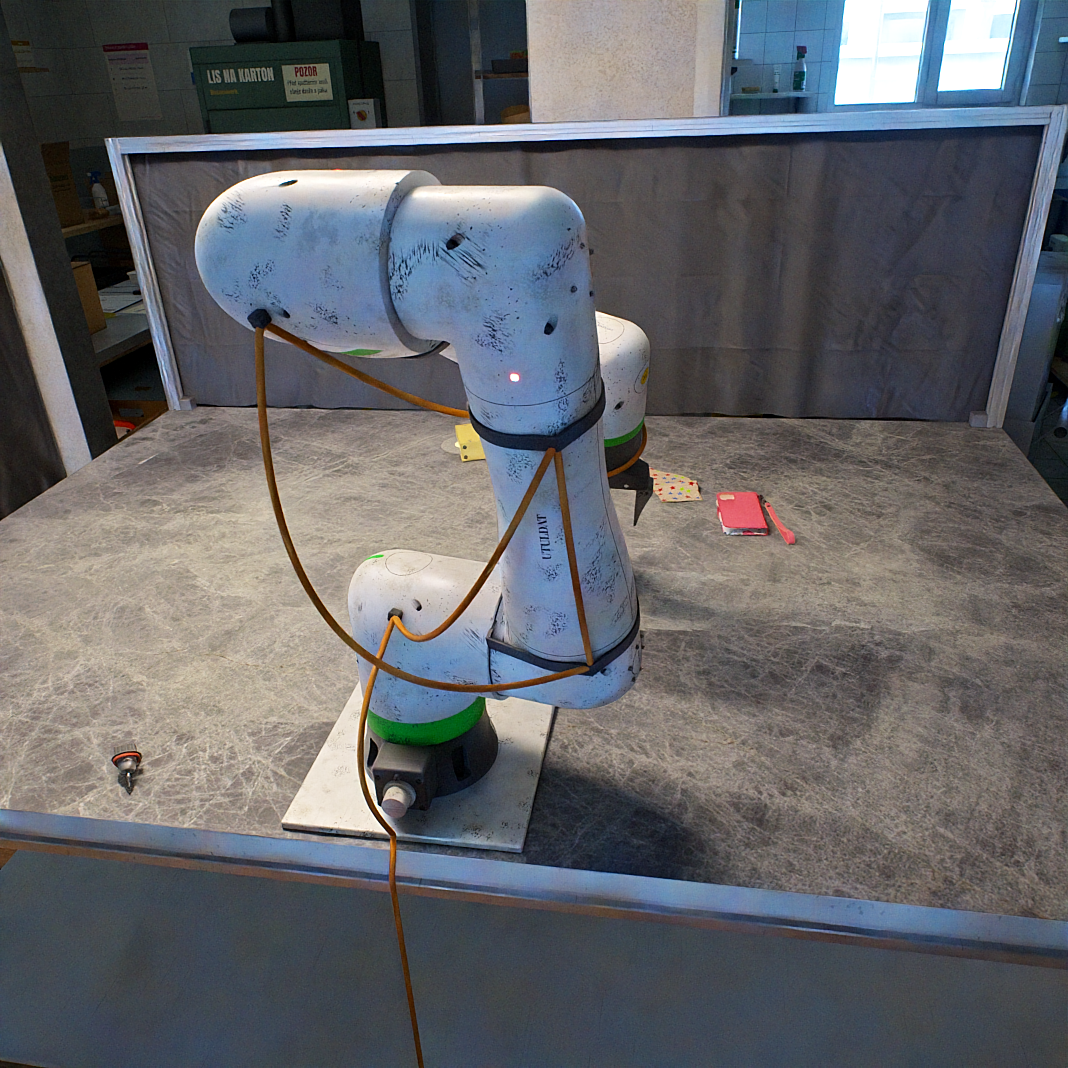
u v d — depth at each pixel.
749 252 1.836
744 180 1.777
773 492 1.639
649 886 0.883
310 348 0.652
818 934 0.888
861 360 1.897
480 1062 1.322
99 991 1.451
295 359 2.133
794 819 0.935
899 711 1.081
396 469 1.805
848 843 0.904
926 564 1.387
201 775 1.031
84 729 1.113
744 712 1.091
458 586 0.881
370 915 1.561
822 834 0.916
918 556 1.410
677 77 1.748
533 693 0.864
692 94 1.757
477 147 1.831
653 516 1.572
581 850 0.910
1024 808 0.936
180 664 1.230
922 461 1.735
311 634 1.283
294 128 4.796
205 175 1.955
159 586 1.423
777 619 1.269
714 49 1.704
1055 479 3.553
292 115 4.767
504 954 1.482
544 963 1.464
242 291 0.629
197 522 1.625
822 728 1.060
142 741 1.089
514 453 0.665
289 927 1.546
